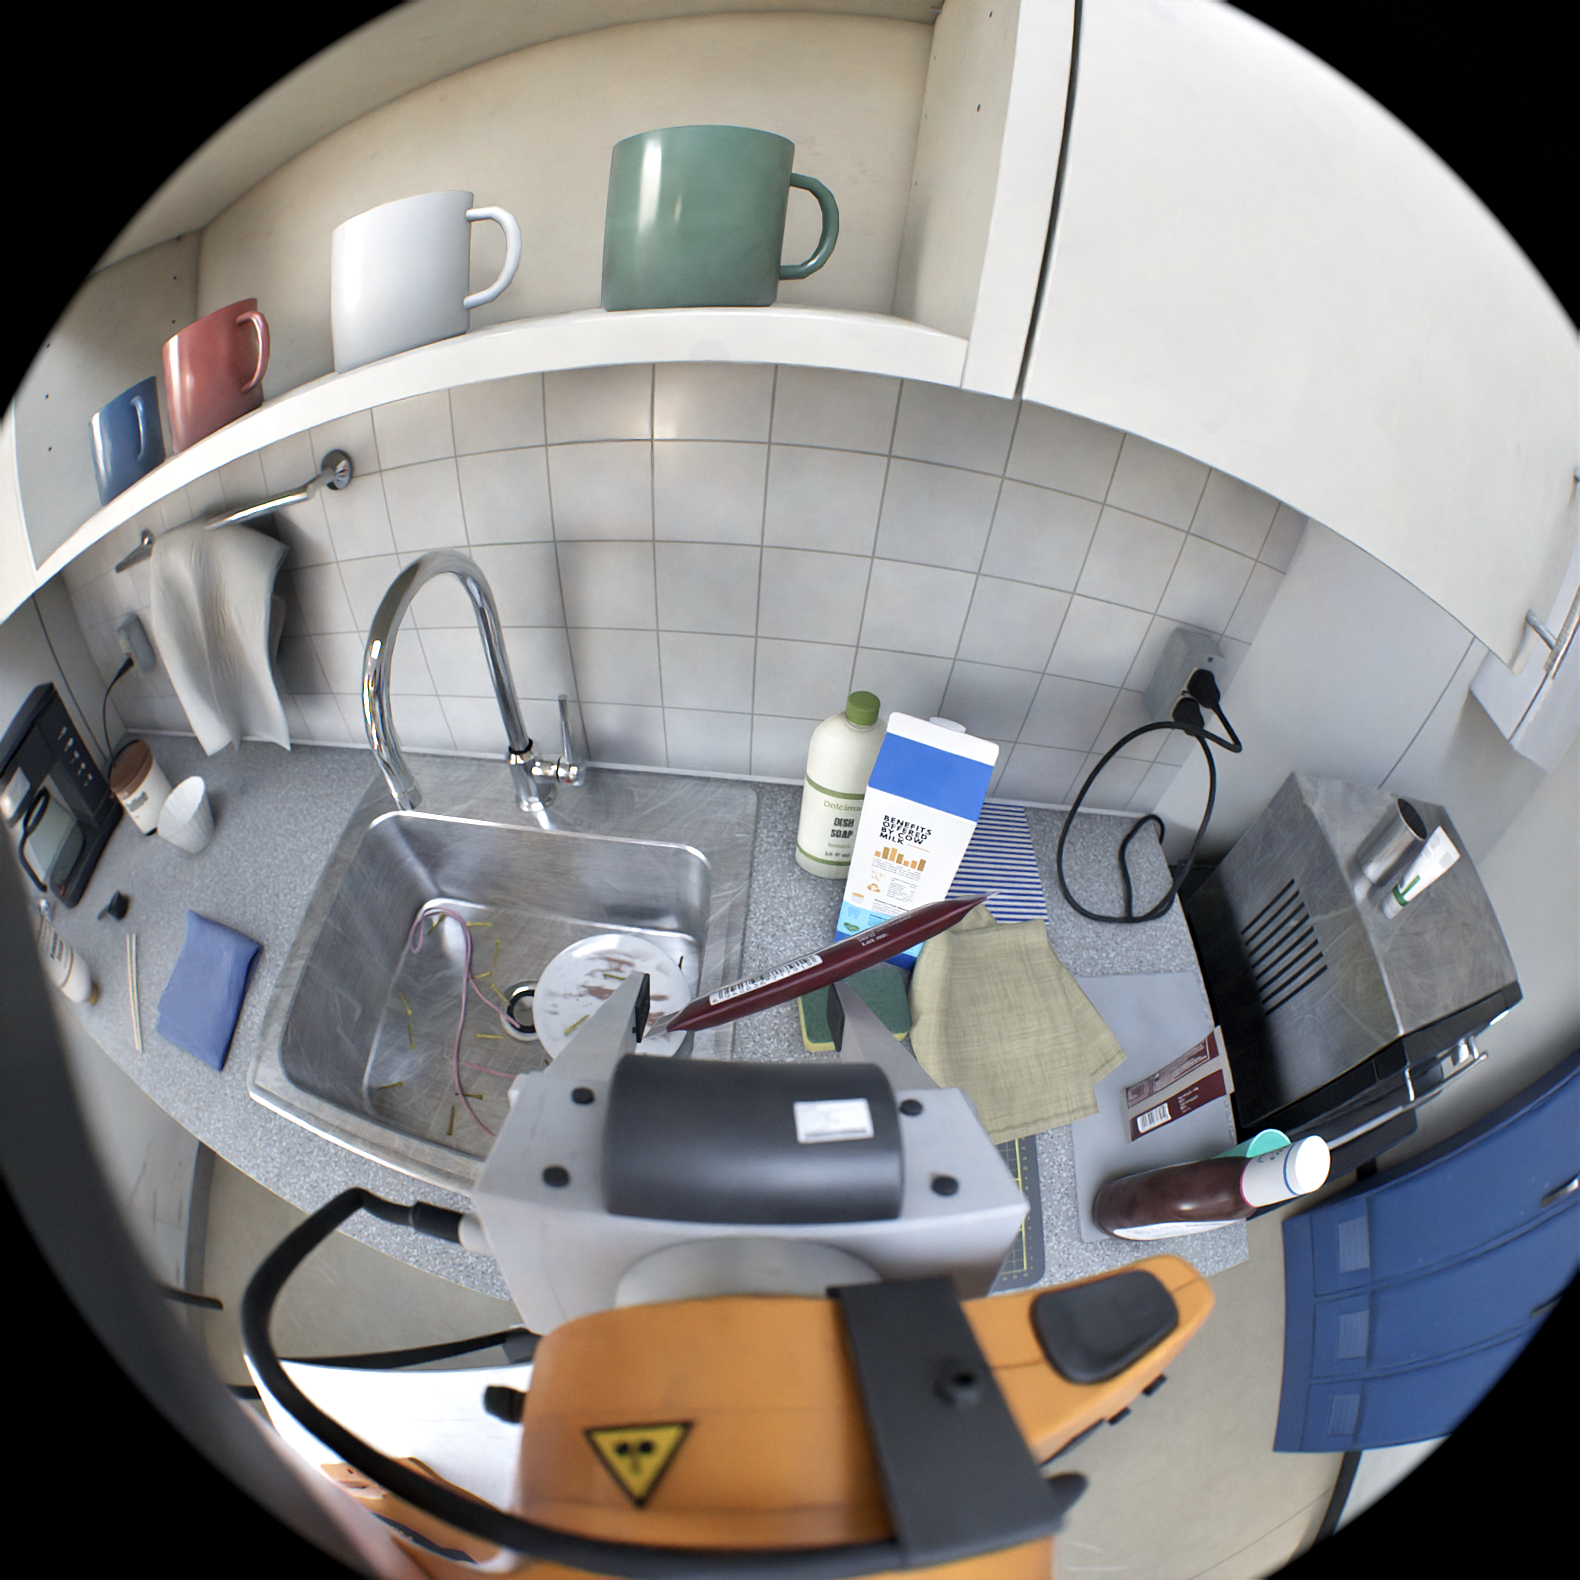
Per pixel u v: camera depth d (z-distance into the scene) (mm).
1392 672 542
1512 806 713
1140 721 644
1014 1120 474
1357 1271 635
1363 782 705
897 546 512
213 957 432
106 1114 407
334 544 472
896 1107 113
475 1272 329
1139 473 429
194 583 368
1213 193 77
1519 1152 308
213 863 527
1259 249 88
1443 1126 771
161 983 389
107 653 495
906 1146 126
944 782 427
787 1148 103
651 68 150
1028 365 147
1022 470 446
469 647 592
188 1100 317
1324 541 439
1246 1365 711
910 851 462
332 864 569
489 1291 320
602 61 133
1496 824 768
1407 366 92
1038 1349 61
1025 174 93
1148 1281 72
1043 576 522
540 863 690
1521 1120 346
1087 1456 623
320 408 137
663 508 486
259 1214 750
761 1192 98
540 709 661
